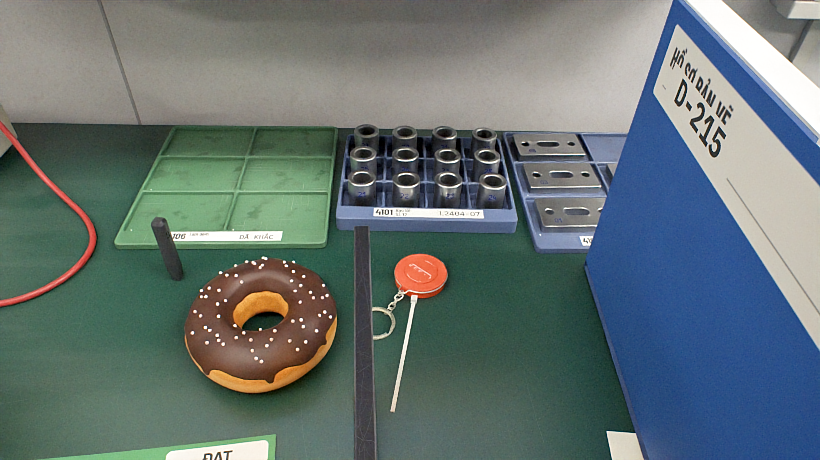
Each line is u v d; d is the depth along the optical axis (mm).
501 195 509
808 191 214
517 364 402
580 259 485
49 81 591
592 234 505
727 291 266
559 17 562
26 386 374
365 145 561
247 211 510
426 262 460
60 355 393
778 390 228
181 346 402
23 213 501
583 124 646
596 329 428
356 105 621
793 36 583
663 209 333
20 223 491
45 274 448
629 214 383
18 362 387
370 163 530
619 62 596
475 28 567
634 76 608
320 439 354
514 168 570
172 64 582
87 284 442
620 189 400
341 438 355
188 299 435
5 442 345
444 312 435
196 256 470
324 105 619
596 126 648
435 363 400
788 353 223
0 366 385
